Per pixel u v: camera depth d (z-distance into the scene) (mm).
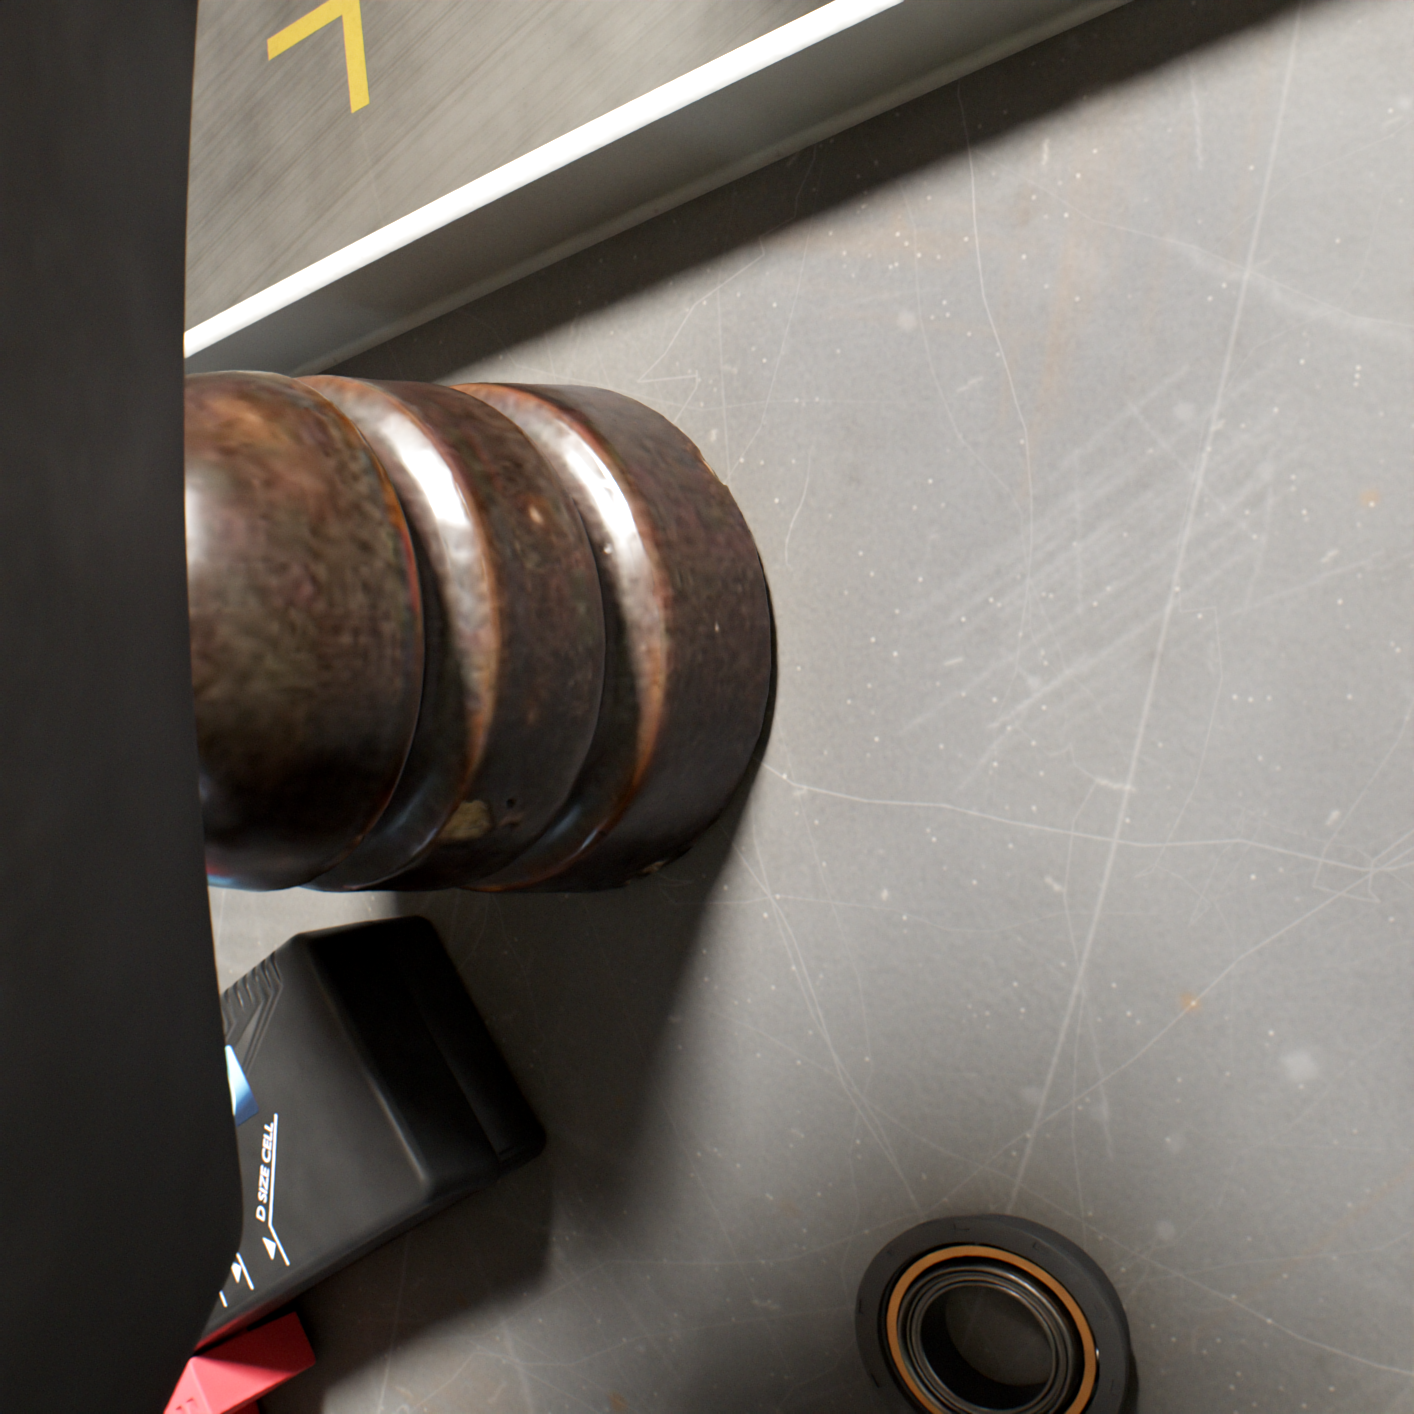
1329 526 168
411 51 1482
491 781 154
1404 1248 144
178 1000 57
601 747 173
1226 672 169
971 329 192
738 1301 173
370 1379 193
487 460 167
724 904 188
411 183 1441
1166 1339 151
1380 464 167
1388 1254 144
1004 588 182
